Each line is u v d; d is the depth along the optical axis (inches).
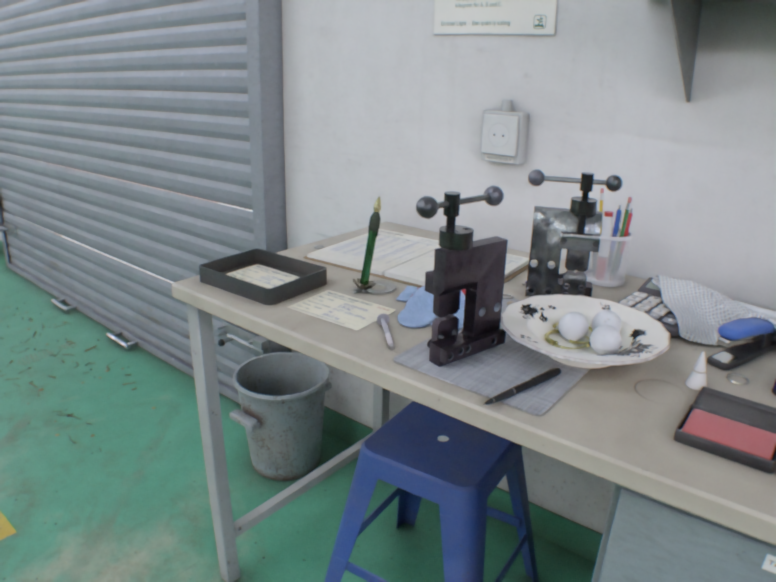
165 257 88.34
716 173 42.13
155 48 78.58
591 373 32.05
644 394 29.96
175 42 75.16
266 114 66.60
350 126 62.86
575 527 57.63
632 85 44.27
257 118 66.54
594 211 39.34
